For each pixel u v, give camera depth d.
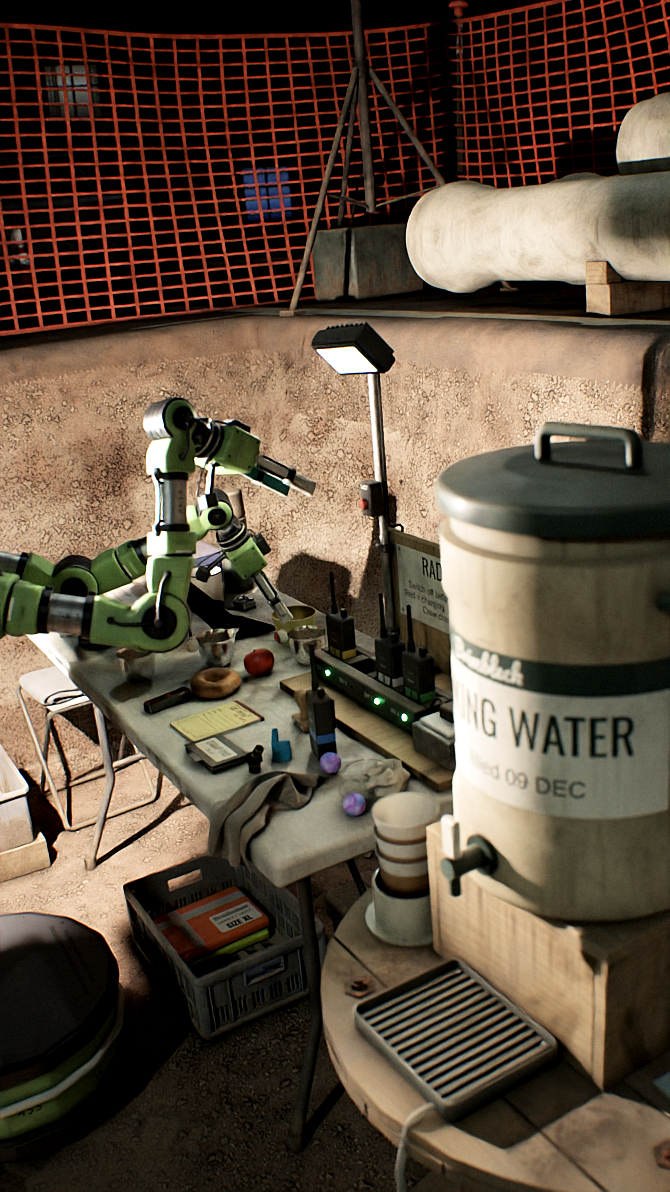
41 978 2.051
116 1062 2.029
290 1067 2.120
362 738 1.870
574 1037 1.136
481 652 1.077
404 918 1.389
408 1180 1.821
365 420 3.358
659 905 1.091
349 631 2.062
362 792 1.709
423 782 1.719
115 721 2.102
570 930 1.098
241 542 2.066
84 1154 1.928
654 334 2.332
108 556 2.030
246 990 2.227
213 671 2.164
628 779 1.043
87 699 3.021
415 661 1.836
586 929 1.093
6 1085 1.809
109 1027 2.013
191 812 3.148
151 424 1.612
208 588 2.632
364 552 3.398
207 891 2.748
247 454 1.671
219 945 2.437
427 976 1.292
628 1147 1.036
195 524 2.024
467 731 1.139
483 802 1.139
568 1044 1.149
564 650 1.011
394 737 1.846
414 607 2.131
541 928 1.144
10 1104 1.837
